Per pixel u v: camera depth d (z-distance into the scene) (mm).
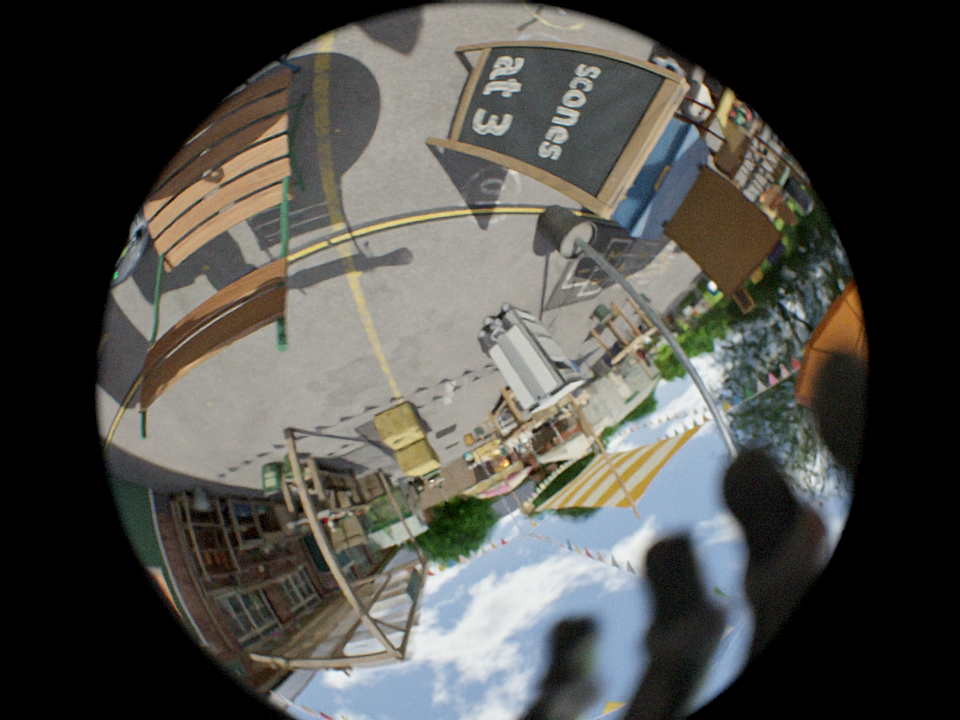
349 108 279
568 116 265
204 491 1273
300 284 818
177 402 580
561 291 2152
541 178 433
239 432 1249
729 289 1062
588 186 376
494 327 1887
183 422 690
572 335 3540
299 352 1146
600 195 370
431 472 5384
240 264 515
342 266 891
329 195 563
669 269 3056
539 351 1726
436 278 1299
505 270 1526
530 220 1189
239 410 1102
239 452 1420
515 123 352
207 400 808
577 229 1074
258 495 2468
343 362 1473
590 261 1879
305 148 331
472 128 427
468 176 784
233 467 1505
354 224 745
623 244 1821
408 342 1704
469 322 1891
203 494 1225
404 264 1091
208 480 1293
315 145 345
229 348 749
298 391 1408
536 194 1015
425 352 1945
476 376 3016
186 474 931
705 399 799
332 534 4057
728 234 833
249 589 1296
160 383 102
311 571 3264
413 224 902
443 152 627
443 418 3905
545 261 1623
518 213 1101
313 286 876
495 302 1819
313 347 1191
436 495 9843
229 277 511
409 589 2248
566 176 393
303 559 3287
